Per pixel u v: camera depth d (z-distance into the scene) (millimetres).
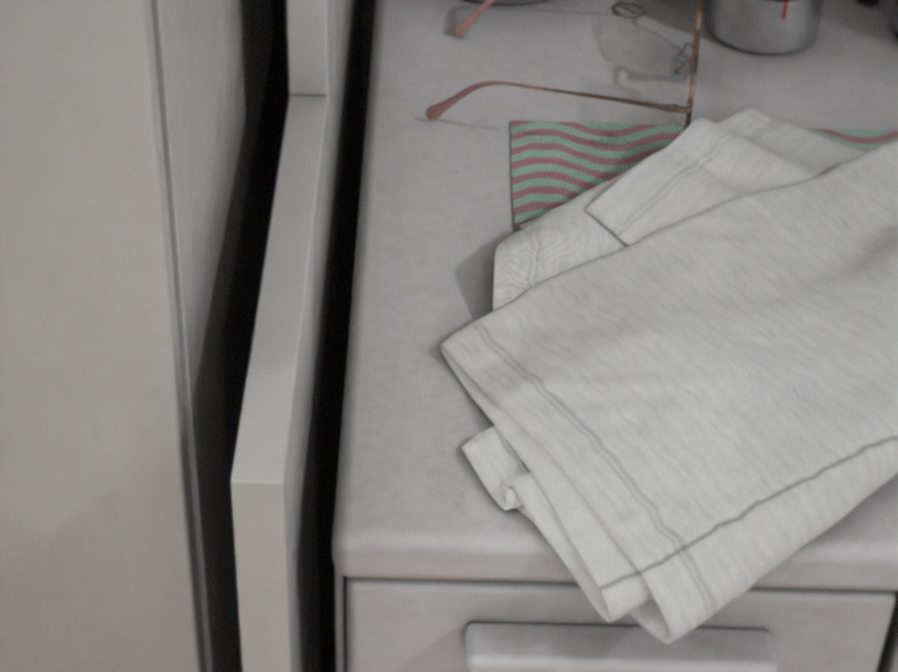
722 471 657
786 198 800
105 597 692
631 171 801
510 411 695
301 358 666
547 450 672
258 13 869
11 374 621
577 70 934
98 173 569
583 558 640
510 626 675
